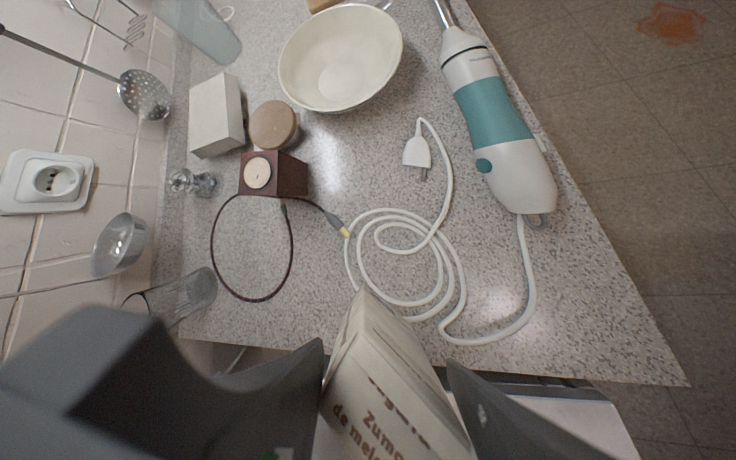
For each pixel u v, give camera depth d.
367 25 0.313
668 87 0.787
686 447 0.577
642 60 0.836
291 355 0.076
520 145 0.204
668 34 0.825
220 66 0.502
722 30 0.769
